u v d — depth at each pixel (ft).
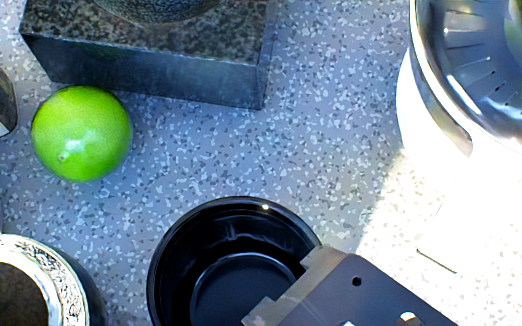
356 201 1.947
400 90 1.876
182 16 1.880
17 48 2.048
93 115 1.802
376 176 1.959
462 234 1.470
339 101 2.001
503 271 1.904
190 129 1.994
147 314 1.899
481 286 1.898
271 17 1.893
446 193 1.850
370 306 0.937
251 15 1.778
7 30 2.059
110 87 2.003
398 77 1.913
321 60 2.025
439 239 1.500
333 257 0.948
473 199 1.440
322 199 1.950
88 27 1.779
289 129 1.989
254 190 1.958
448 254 1.521
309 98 2.005
